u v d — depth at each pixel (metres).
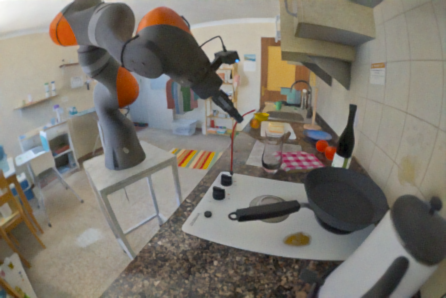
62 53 1.768
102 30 0.285
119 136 0.719
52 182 1.684
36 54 1.293
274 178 0.577
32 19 0.811
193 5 2.157
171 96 3.576
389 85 0.354
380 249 0.100
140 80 4.180
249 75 3.270
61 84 1.925
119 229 0.672
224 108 0.406
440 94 0.123
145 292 0.211
